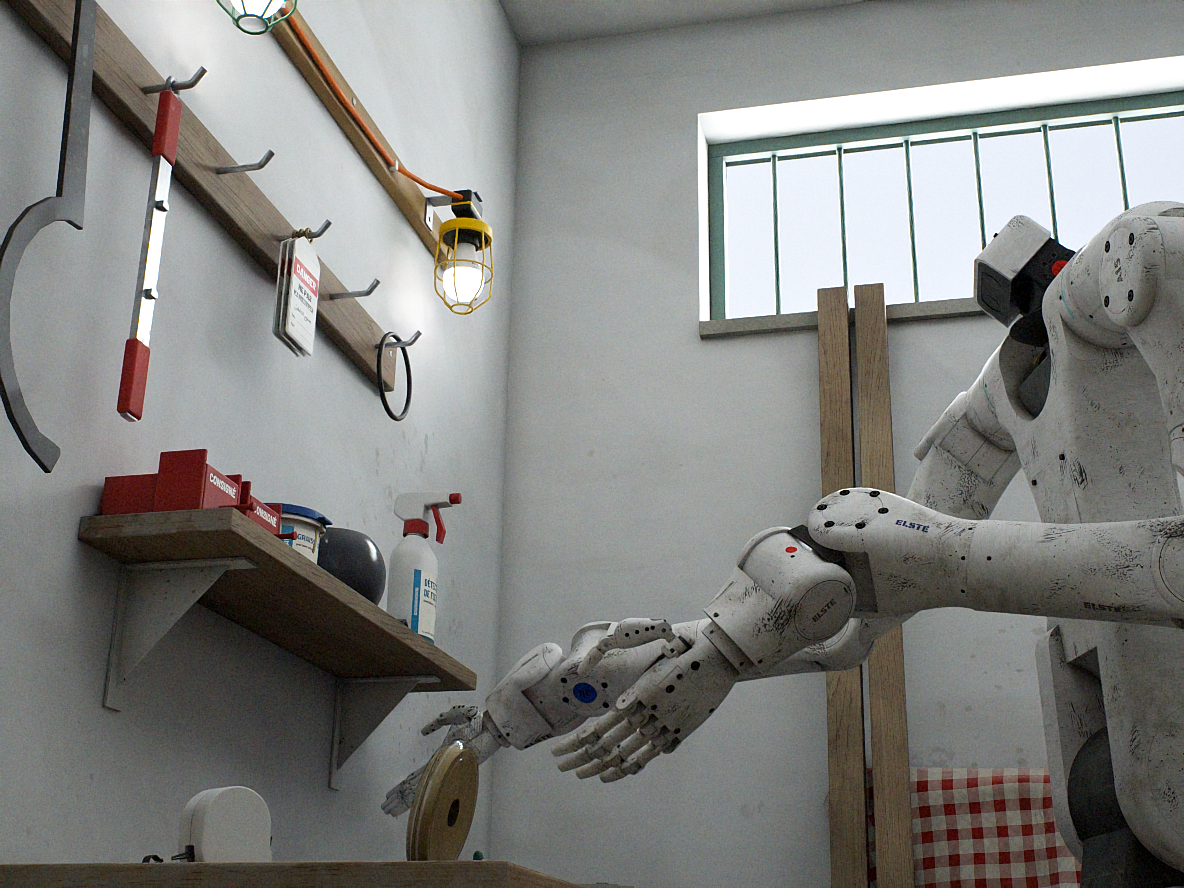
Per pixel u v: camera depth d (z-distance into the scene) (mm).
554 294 2782
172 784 1492
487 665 2505
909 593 1337
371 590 1676
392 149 2174
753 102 2824
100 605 1389
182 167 1562
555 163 2881
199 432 1596
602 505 2615
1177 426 1258
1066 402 1435
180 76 1610
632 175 2832
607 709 1829
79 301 1390
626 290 2750
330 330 1927
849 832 2123
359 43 2131
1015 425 1557
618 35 2950
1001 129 2823
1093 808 1369
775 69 2838
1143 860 1302
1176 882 1298
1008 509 2445
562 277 2791
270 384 1772
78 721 1342
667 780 2423
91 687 1366
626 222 2799
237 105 1738
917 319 2592
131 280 1483
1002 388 1585
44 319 1334
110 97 1444
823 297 2577
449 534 2363
